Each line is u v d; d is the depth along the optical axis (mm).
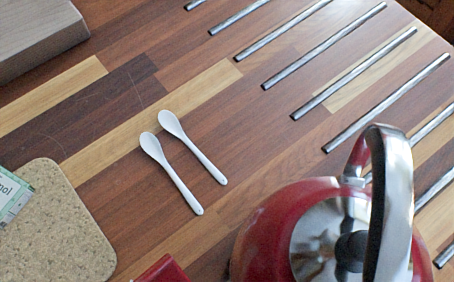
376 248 253
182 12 664
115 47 635
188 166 551
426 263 372
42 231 511
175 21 656
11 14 605
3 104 593
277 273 355
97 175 546
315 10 662
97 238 507
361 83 606
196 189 538
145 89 603
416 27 649
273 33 638
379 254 246
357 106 589
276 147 563
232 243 508
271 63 621
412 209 253
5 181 516
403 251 245
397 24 652
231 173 547
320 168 549
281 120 580
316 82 607
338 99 594
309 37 642
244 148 562
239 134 571
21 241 506
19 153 560
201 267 496
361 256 308
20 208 519
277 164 552
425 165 551
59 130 575
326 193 383
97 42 639
